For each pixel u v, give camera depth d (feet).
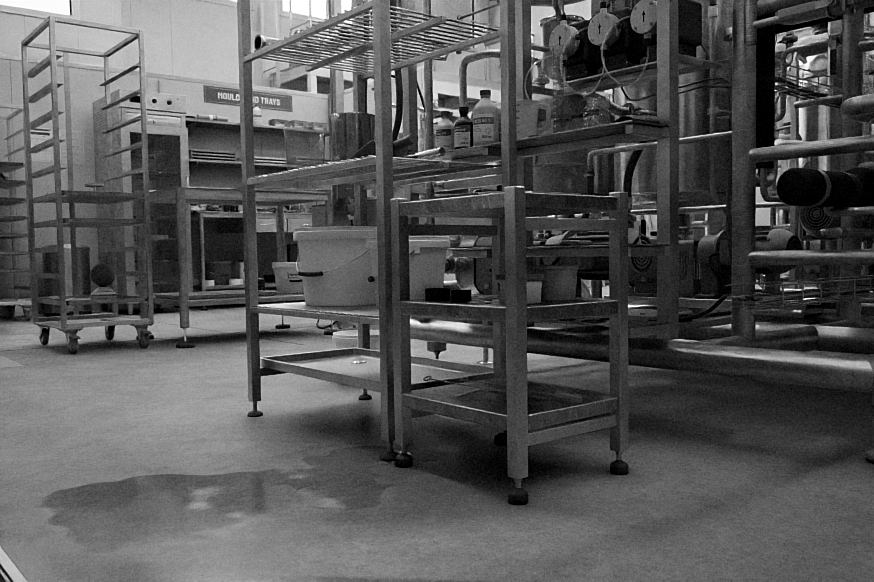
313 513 4.997
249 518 4.919
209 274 24.861
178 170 23.637
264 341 15.123
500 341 6.623
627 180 9.816
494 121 7.924
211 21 40.408
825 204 6.678
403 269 5.969
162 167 24.602
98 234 24.087
